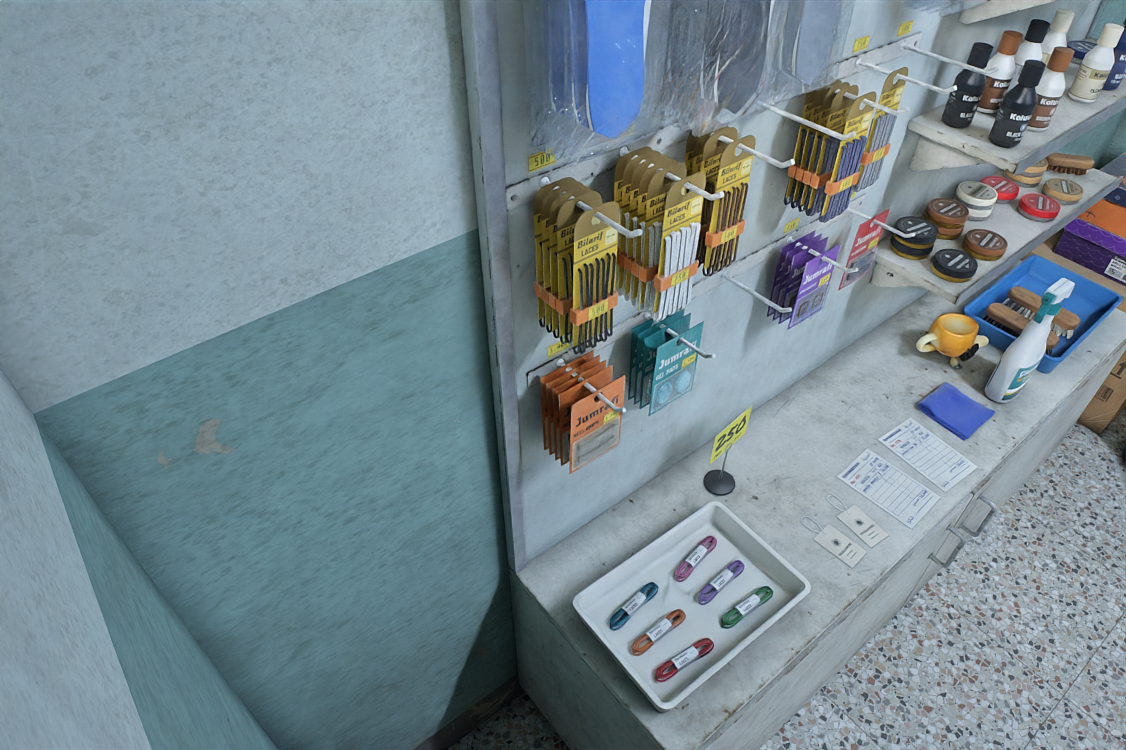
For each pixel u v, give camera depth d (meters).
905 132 1.189
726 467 1.332
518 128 0.689
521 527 1.101
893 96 0.970
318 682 1.037
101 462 0.629
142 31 0.473
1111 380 1.978
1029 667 1.581
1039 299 1.612
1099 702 1.521
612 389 0.901
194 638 0.821
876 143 1.001
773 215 1.069
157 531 0.709
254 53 0.526
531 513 1.105
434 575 1.073
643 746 1.044
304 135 0.585
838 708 1.524
